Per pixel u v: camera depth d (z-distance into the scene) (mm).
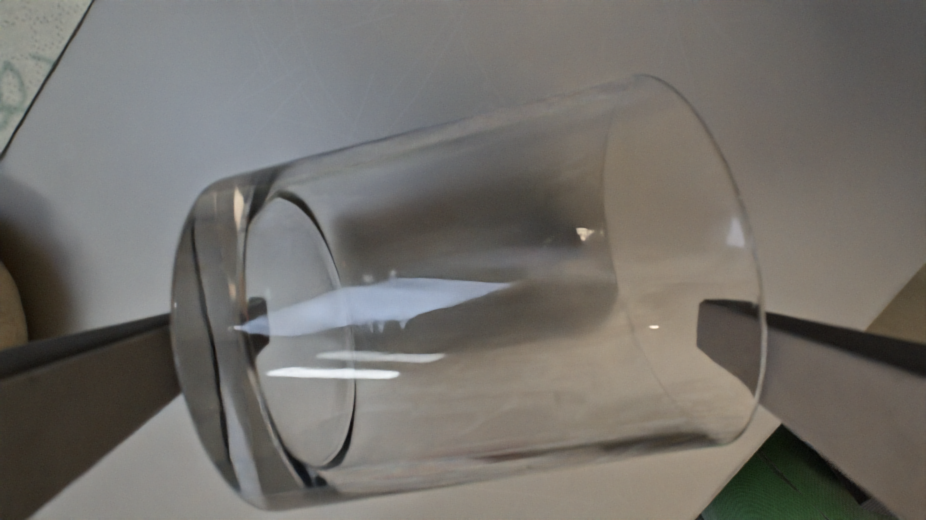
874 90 146
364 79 144
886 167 147
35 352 61
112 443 67
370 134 145
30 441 54
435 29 143
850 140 147
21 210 146
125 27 142
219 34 143
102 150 145
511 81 144
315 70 144
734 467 154
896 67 145
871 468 56
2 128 143
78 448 61
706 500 155
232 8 142
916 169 147
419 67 144
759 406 153
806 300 150
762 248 149
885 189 148
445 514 155
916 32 144
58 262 147
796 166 147
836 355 61
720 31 144
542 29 143
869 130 146
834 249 149
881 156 147
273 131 145
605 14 143
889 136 147
